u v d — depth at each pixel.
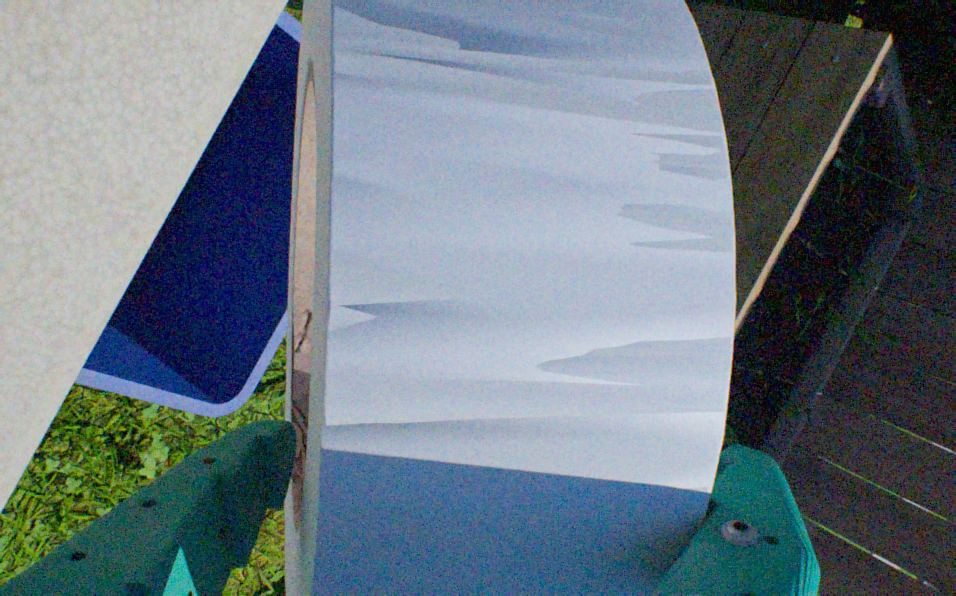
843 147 1.668
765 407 1.925
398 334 0.078
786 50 1.590
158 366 0.913
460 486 0.083
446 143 0.081
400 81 0.082
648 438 0.086
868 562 1.913
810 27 1.580
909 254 2.072
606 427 0.085
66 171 0.242
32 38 0.223
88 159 0.245
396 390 0.079
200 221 1.032
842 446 2.017
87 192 0.249
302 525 0.104
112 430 1.158
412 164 0.080
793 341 1.894
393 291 0.078
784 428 2.002
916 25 1.825
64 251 0.250
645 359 0.085
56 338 0.259
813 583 0.083
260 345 0.929
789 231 1.501
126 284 0.271
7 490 0.267
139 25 0.242
